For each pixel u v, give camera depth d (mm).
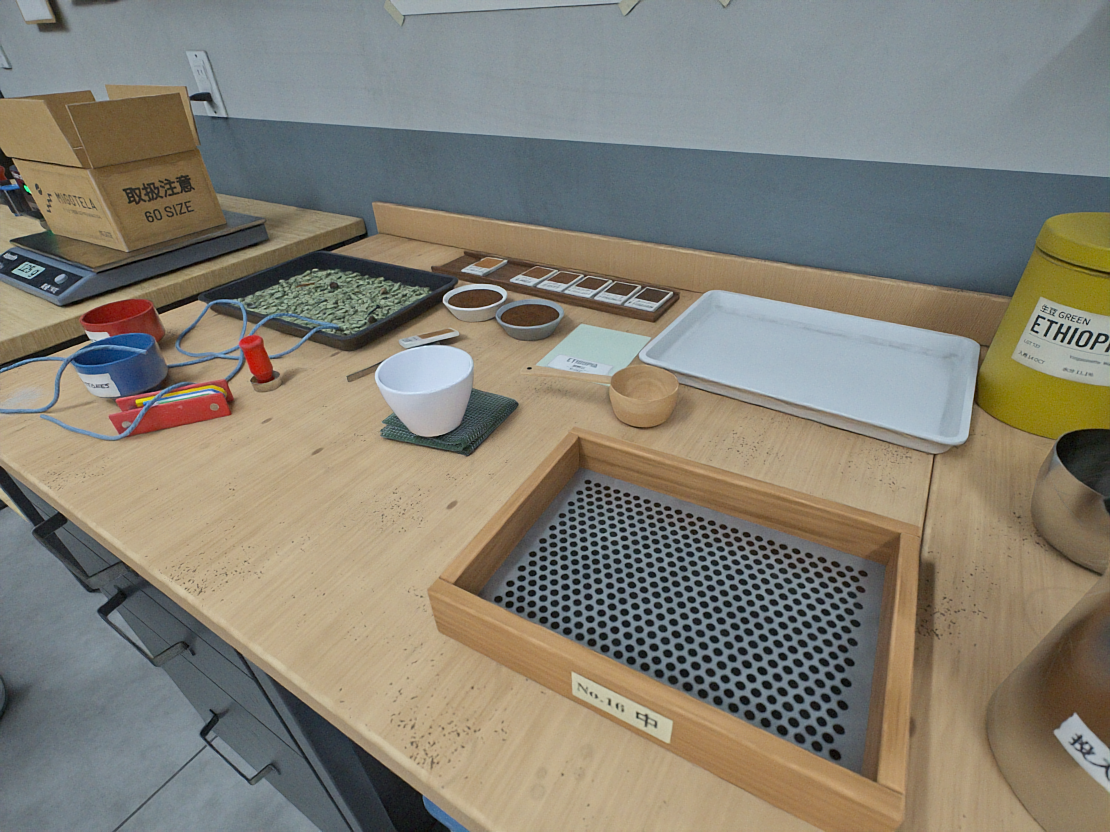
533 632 329
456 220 1011
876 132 638
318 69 1022
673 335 692
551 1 749
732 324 742
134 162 853
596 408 597
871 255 704
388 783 784
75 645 1375
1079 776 257
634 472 475
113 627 670
